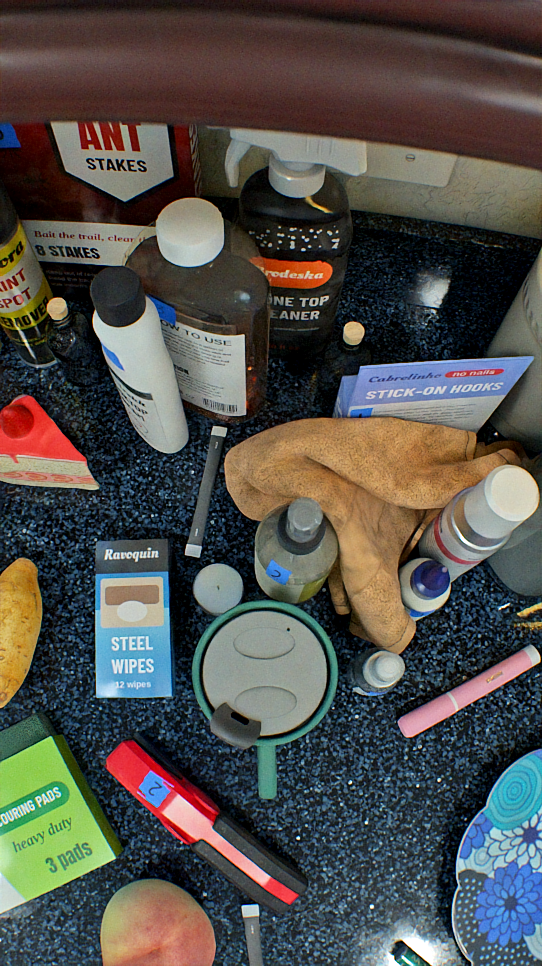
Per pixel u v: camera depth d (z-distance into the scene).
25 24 0.051
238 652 0.394
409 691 0.486
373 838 0.449
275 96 0.054
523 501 0.359
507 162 0.059
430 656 0.495
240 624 0.398
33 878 0.401
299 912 0.428
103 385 0.557
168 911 0.372
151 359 0.401
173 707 0.474
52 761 0.429
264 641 0.397
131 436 0.542
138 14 0.051
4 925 0.411
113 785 0.453
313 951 0.419
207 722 0.472
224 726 0.369
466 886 0.416
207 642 0.399
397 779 0.464
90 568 0.505
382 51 0.052
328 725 0.475
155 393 0.431
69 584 0.500
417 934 0.425
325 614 0.503
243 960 0.414
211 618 0.498
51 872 0.403
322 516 0.385
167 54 0.052
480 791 0.462
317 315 0.502
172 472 0.534
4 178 0.430
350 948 0.420
